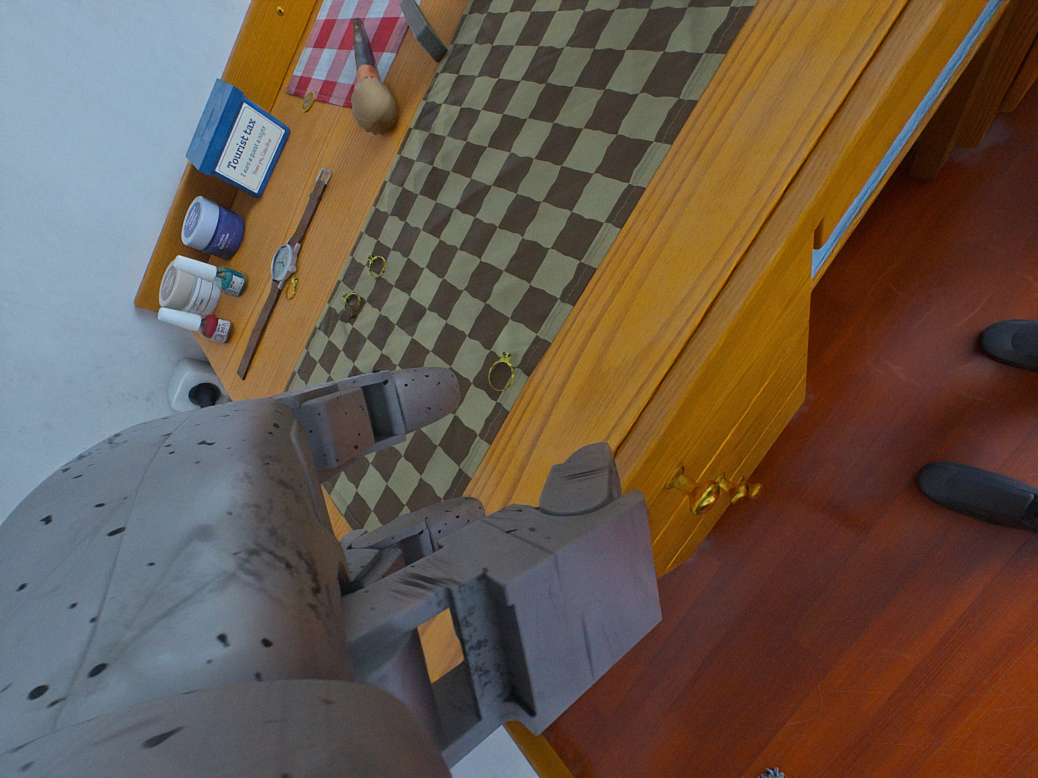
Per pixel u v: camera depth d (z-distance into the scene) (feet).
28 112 1.385
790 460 2.571
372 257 1.131
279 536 0.172
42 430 1.822
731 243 0.634
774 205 0.612
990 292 2.207
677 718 2.675
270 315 1.438
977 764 1.966
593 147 0.803
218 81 1.532
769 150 0.626
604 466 0.322
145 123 1.572
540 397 0.778
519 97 0.939
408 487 0.927
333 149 1.395
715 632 2.638
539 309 0.810
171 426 0.242
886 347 2.406
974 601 2.057
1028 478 2.026
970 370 2.199
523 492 0.764
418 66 1.193
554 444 0.745
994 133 2.302
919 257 2.391
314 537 0.192
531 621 0.207
